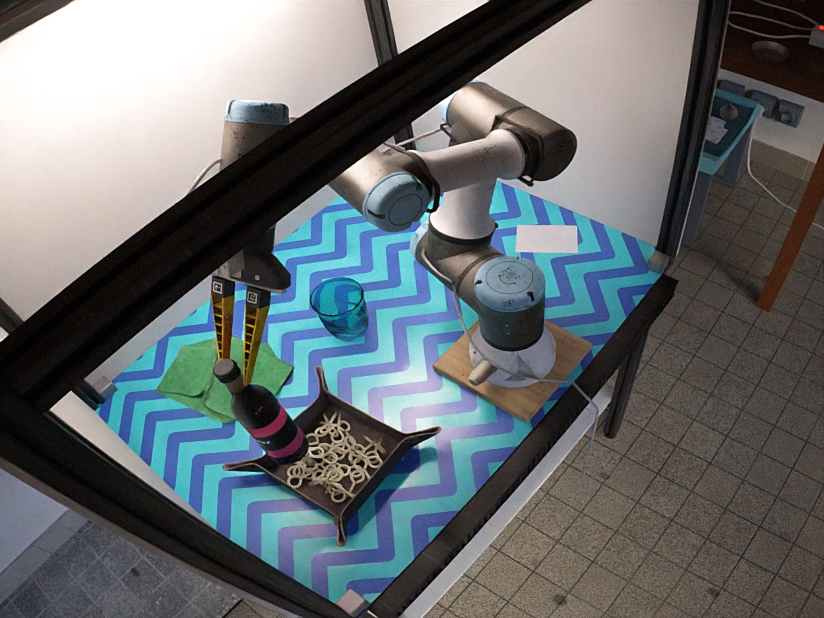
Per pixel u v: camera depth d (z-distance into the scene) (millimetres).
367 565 843
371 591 819
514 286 846
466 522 872
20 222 817
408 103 374
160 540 388
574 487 1674
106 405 1061
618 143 1026
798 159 2261
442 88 383
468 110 773
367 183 614
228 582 487
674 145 953
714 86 824
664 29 809
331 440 974
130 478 344
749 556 1477
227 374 703
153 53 848
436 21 1070
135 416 1041
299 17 1012
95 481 328
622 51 883
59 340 264
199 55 910
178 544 406
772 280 1841
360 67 1184
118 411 1050
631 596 1462
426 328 1092
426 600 1317
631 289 1094
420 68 365
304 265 1218
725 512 1565
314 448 942
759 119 2258
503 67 1059
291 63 1055
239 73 985
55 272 903
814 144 2172
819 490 1555
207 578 457
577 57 945
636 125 973
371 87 363
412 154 644
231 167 325
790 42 1407
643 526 1577
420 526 873
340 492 913
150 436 1012
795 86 1315
